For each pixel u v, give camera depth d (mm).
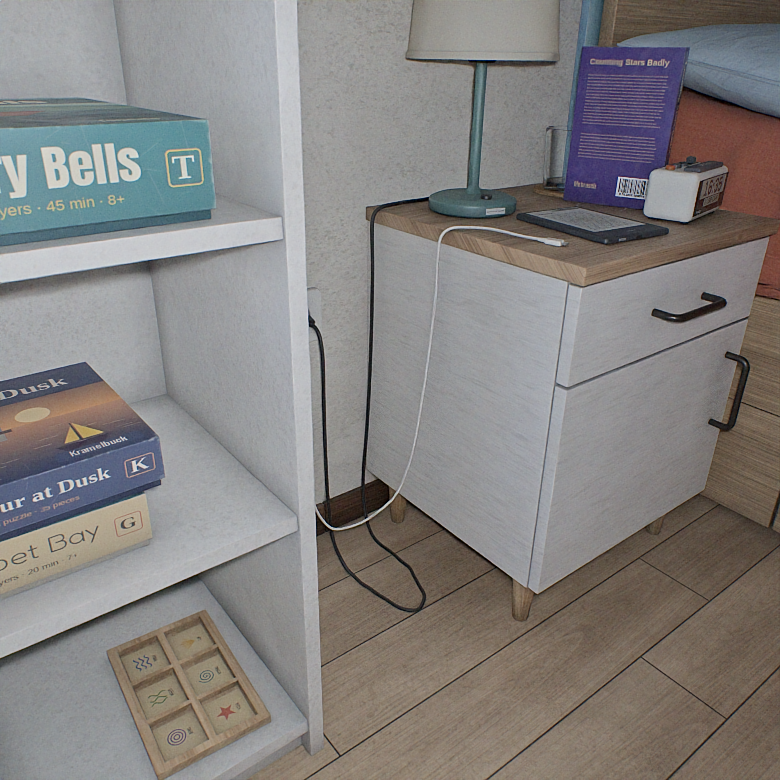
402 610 1025
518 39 806
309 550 687
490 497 942
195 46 585
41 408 631
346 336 1079
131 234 481
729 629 1003
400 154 1018
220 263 658
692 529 1215
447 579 1090
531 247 793
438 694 894
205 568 619
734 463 1207
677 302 870
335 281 1028
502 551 951
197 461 751
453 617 1017
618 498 964
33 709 798
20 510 535
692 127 1077
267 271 585
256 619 844
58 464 546
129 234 481
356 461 1191
